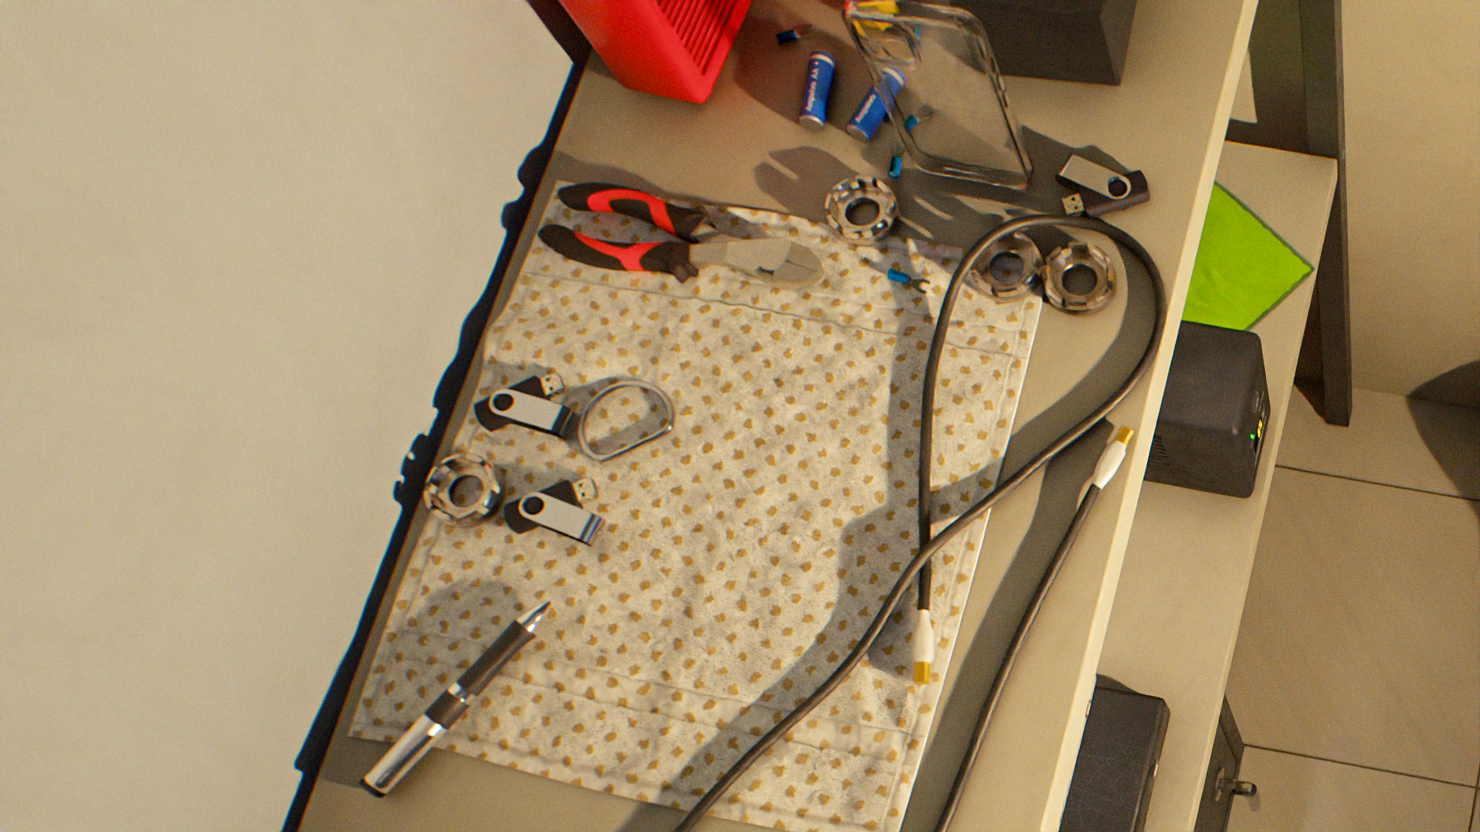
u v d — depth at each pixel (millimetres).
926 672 801
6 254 623
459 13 818
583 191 872
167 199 674
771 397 853
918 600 812
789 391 854
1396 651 1922
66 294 642
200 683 729
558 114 915
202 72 683
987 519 833
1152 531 1347
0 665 642
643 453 845
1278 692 1911
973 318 864
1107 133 897
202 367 700
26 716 655
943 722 804
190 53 678
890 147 896
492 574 828
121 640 685
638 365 857
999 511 835
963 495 836
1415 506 1974
